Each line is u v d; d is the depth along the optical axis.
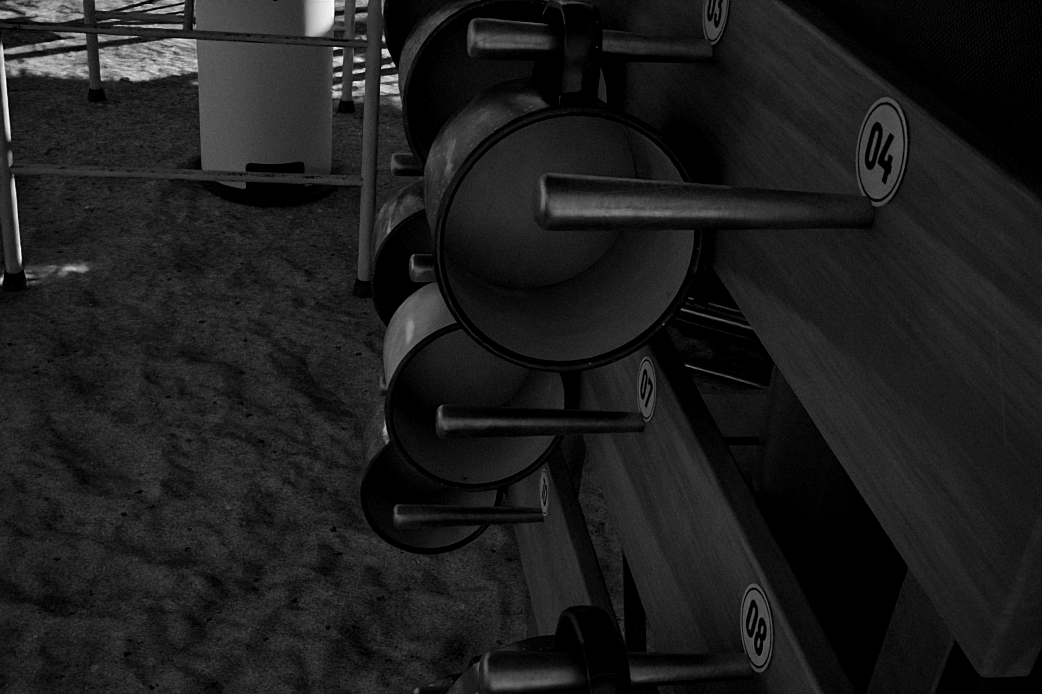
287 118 2.319
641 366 0.487
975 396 0.251
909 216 0.278
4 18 3.254
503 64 0.582
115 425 1.670
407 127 0.510
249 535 1.495
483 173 0.463
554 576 0.644
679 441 0.440
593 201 0.281
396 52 0.630
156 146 2.568
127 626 1.340
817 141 0.328
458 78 0.582
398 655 1.342
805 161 0.335
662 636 0.458
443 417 0.468
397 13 0.696
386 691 1.294
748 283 0.376
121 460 1.603
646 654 0.366
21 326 1.875
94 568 1.417
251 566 1.446
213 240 2.202
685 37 0.411
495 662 0.355
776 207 0.290
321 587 1.426
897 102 0.285
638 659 0.363
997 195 0.244
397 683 1.305
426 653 1.348
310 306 2.020
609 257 0.477
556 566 0.640
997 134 0.279
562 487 0.650
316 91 2.338
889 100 0.287
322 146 2.412
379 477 0.852
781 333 0.350
